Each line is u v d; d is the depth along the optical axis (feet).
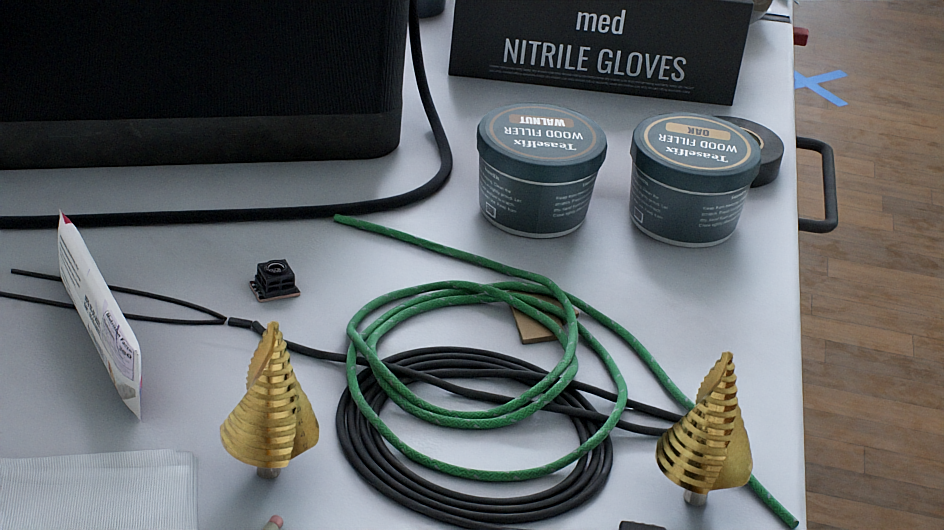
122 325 2.722
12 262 3.097
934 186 8.739
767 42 4.283
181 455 2.658
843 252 8.072
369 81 3.447
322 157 3.525
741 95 4.001
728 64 3.881
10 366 2.829
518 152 3.250
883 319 7.594
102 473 2.586
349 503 2.611
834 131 9.180
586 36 3.863
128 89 3.332
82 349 2.888
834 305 7.657
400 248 3.267
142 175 3.413
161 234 3.228
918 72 9.952
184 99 3.374
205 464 2.658
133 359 2.671
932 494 6.546
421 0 4.180
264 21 3.312
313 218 3.332
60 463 2.599
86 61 3.276
